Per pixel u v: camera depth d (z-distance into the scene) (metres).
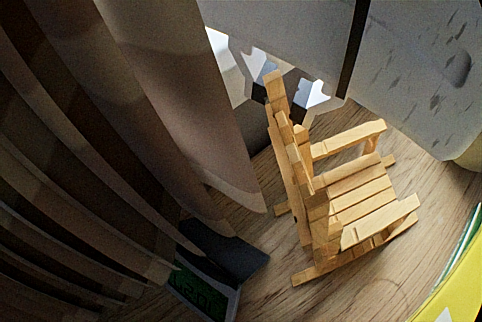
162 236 0.168
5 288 0.097
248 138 0.294
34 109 0.063
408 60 0.073
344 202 0.199
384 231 0.207
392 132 0.264
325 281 0.219
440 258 0.184
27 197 0.073
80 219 0.100
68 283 0.117
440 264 0.182
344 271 0.217
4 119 0.059
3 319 0.106
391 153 0.254
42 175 0.074
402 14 0.065
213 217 0.152
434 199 0.214
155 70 0.105
